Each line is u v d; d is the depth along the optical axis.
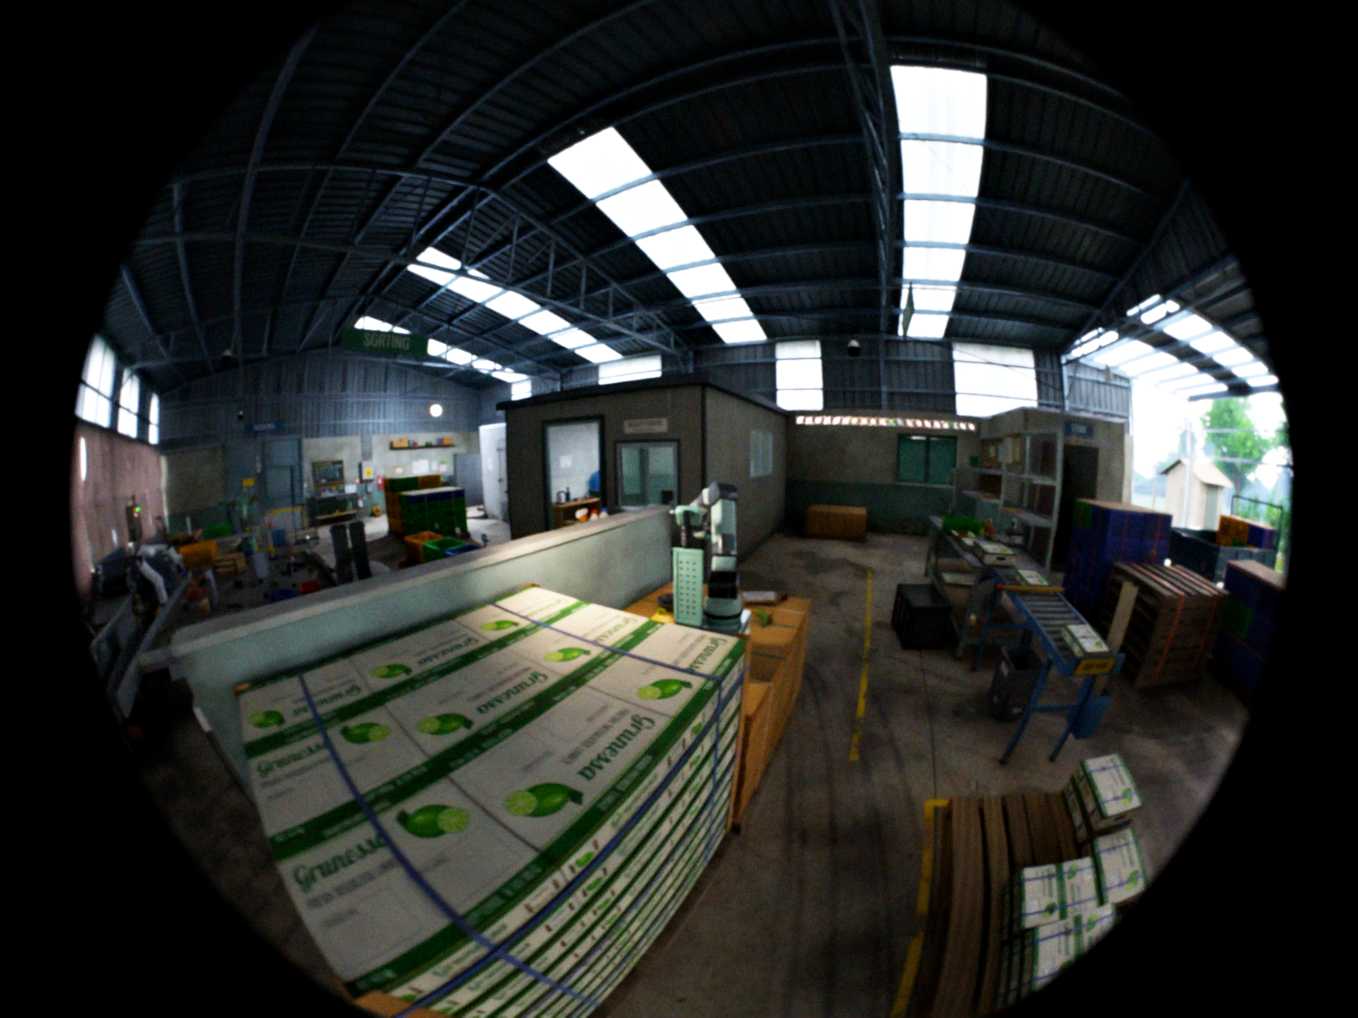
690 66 1.701
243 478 5.237
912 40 0.808
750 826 1.289
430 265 2.963
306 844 0.178
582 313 5.304
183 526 3.383
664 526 2.602
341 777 0.354
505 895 0.257
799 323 7.108
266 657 0.544
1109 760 0.597
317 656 0.708
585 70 1.672
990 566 2.269
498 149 2.650
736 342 8.230
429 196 3.117
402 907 0.173
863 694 2.255
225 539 2.985
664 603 2.161
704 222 4.259
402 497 6.229
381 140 1.621
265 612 0.591
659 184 3.644
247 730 0.311
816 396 7.662
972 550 2.635
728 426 4.779
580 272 5.800
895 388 6.838
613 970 0.419
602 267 5.688
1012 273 3.538
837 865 0.978
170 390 2.542
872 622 3.368
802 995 0.367
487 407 12.803
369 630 0.892
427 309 6.614
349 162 1.577
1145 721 0.784
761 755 1.400
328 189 1.841
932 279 4.496
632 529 2.258
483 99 1.635
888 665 2.571
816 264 4.998
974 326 5.396
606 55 1.514
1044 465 3.645
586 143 2.872
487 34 0.860
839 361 7.303
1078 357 4.049
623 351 9.446
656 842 0.600
